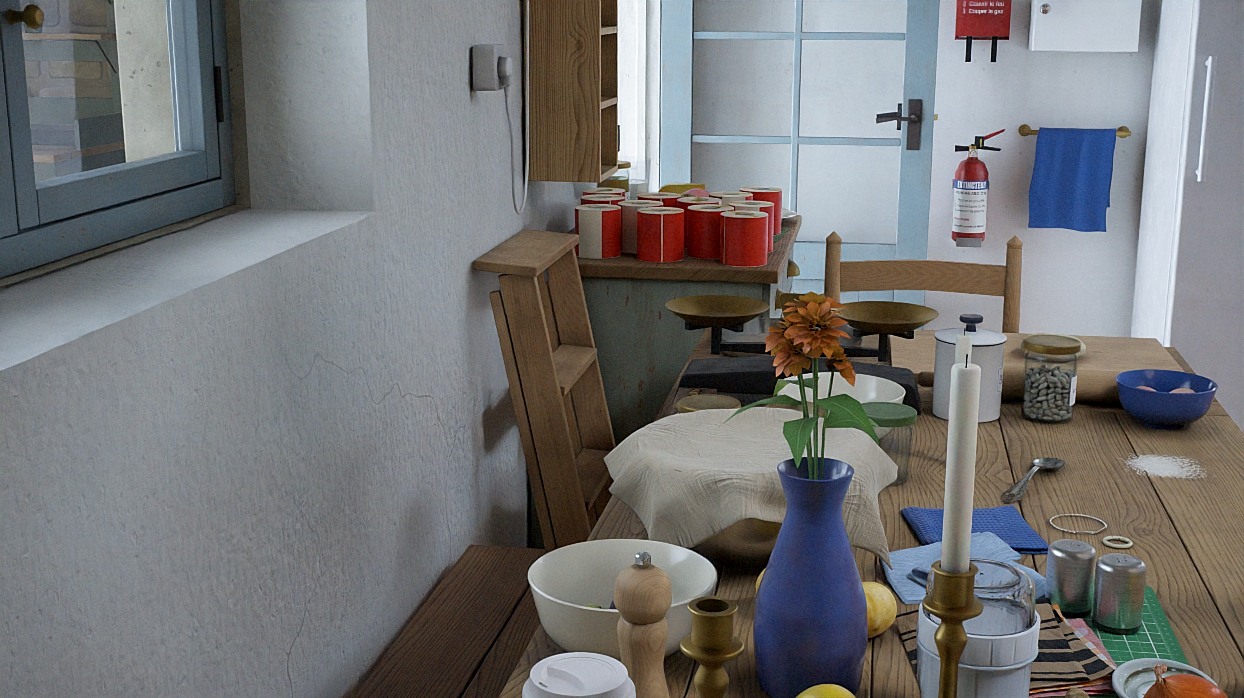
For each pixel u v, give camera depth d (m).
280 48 2.180
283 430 1.905
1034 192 4.822
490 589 2.455
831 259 2.929
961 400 1.132
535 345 2.760
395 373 2.341
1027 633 1.262
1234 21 4.052
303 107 2.193
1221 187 4.154
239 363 1.764
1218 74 4.089
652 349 3.133
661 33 4.855
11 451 1.306
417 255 2.423
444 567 2.650
